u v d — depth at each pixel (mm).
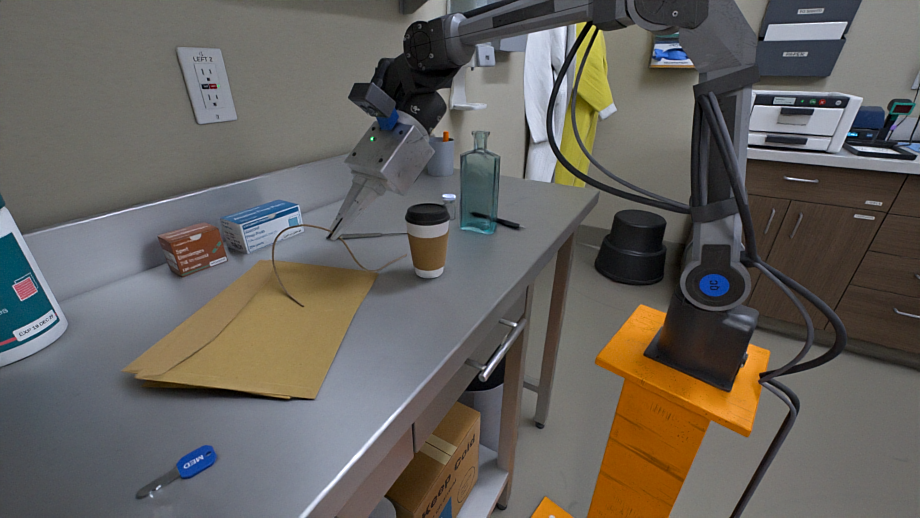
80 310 511
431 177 1118
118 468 312
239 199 714
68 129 518
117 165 572
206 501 288
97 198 561
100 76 533
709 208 380
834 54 1752
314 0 781
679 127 2224
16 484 300
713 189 384
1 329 404
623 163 2452
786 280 372
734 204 376
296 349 431
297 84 792
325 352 432
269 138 768
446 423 876
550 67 1792
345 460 318
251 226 656
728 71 344
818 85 1866
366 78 948
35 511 282
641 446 522
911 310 1556
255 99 725
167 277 590
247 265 626
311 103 831
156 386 390
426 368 415
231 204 703
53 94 499
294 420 354
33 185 503
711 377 448
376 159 494
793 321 1785
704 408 413
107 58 535
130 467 312
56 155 514
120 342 452
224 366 397
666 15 338
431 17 1103
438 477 766
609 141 2444
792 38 1792
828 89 1854
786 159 1556
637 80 2240
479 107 1266
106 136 554
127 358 428
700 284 410
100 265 559
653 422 497
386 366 418
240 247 666
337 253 667
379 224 788
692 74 2099
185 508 284
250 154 742
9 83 465
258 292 517
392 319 495
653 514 548
